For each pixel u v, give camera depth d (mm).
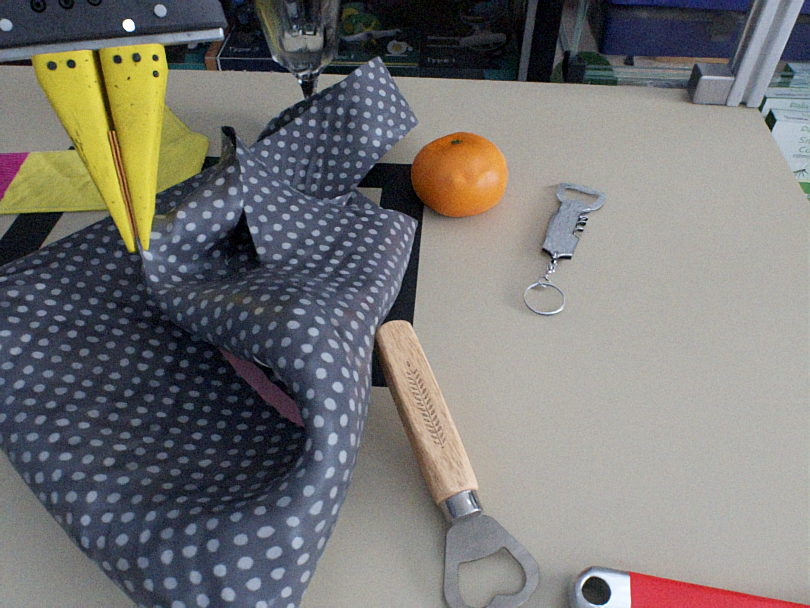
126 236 361
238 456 319
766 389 377
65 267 394
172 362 370
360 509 329
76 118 335
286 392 366
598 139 552
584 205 482
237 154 409
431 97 598
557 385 380
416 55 897
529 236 468
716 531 320
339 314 324
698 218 482
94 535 275
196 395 356
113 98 336
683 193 502
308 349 292
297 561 265
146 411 338
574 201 485
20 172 519
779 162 530
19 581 303
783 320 413
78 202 492
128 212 358
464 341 402
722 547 314
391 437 357
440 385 380
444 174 448
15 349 343
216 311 334
